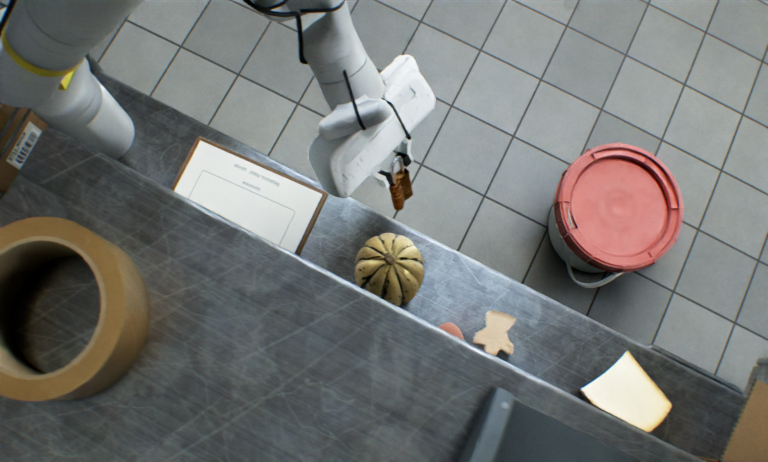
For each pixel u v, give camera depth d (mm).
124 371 434
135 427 433
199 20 2159
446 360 450
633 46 2195
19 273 437
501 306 1093
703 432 1063
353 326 452
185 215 463
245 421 437
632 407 1030
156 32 2146
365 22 2177
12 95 818
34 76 762
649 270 2047
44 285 450
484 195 2075
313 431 437
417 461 436
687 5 2235
